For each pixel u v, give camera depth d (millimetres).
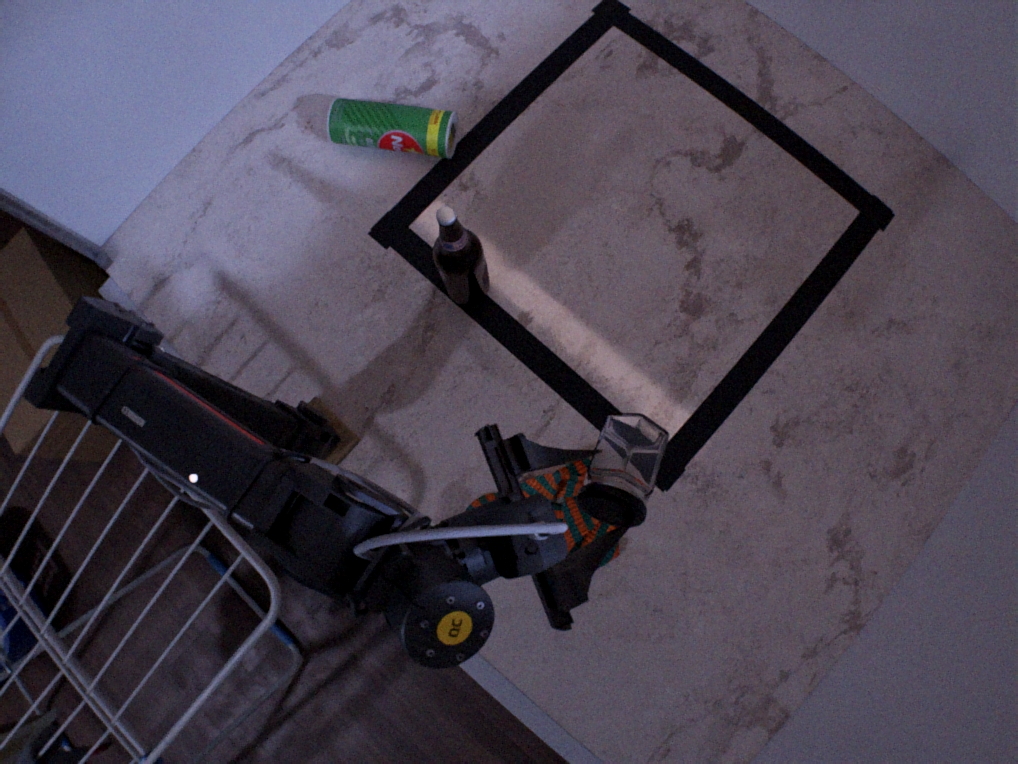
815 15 844
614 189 876
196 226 895
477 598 385
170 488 545
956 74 738
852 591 775
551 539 395
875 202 858
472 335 850
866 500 793
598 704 767
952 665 565
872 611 769
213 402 568
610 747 757
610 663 775
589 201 874
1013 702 457
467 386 839
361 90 919
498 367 842
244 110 924
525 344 845
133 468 1703
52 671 1615
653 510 804
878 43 799
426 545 436
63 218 798
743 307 841
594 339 843
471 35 927
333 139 867
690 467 811
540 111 900
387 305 862
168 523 1673
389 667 1591
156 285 883
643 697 766
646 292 850
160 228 898
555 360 840
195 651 1614
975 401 806
